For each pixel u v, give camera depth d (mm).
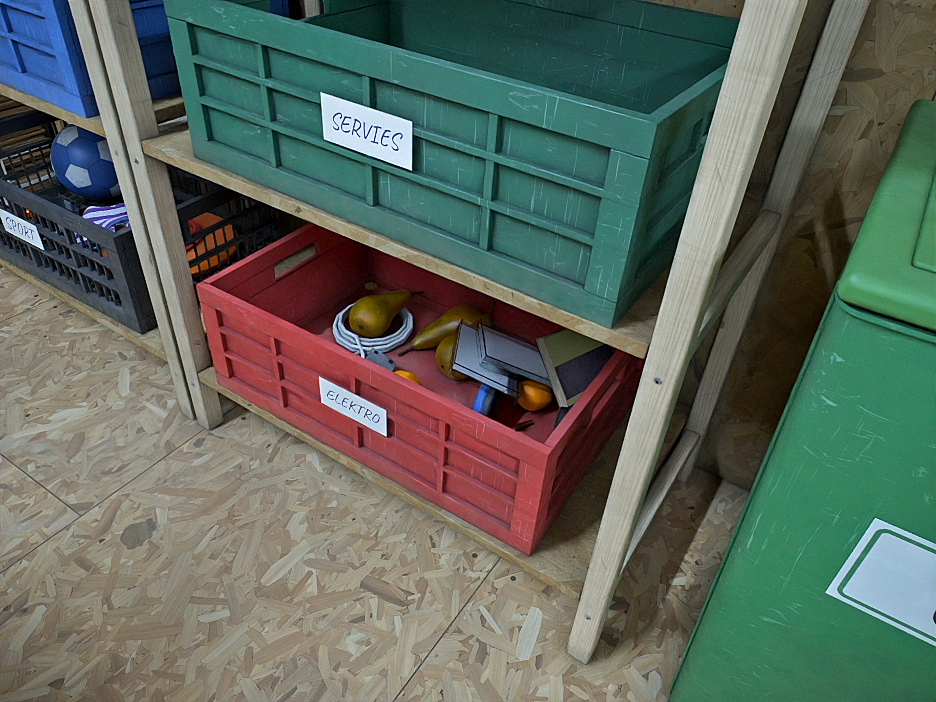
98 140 1519
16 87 1059
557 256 669
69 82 968
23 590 1015
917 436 466
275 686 928
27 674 923
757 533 588
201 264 1398
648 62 905
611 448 1113
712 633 689
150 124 945
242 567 1065
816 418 499
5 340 1450
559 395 1046
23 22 974
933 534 498
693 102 599
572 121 582
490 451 888
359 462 1057
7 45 1029
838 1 774
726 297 767
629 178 578
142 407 1320
